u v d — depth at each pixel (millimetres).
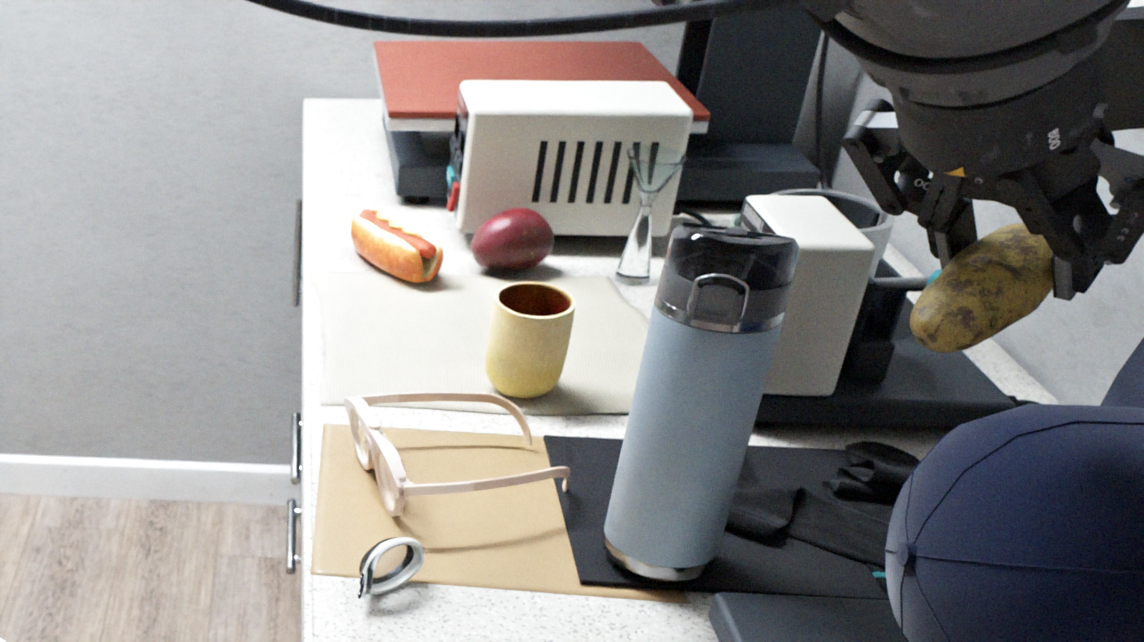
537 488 1054
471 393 1103
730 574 938
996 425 704
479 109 1418
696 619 901
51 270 2315
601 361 1240
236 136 2147
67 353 2401
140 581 2306
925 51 437
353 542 993
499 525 1008
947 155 549
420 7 2006
